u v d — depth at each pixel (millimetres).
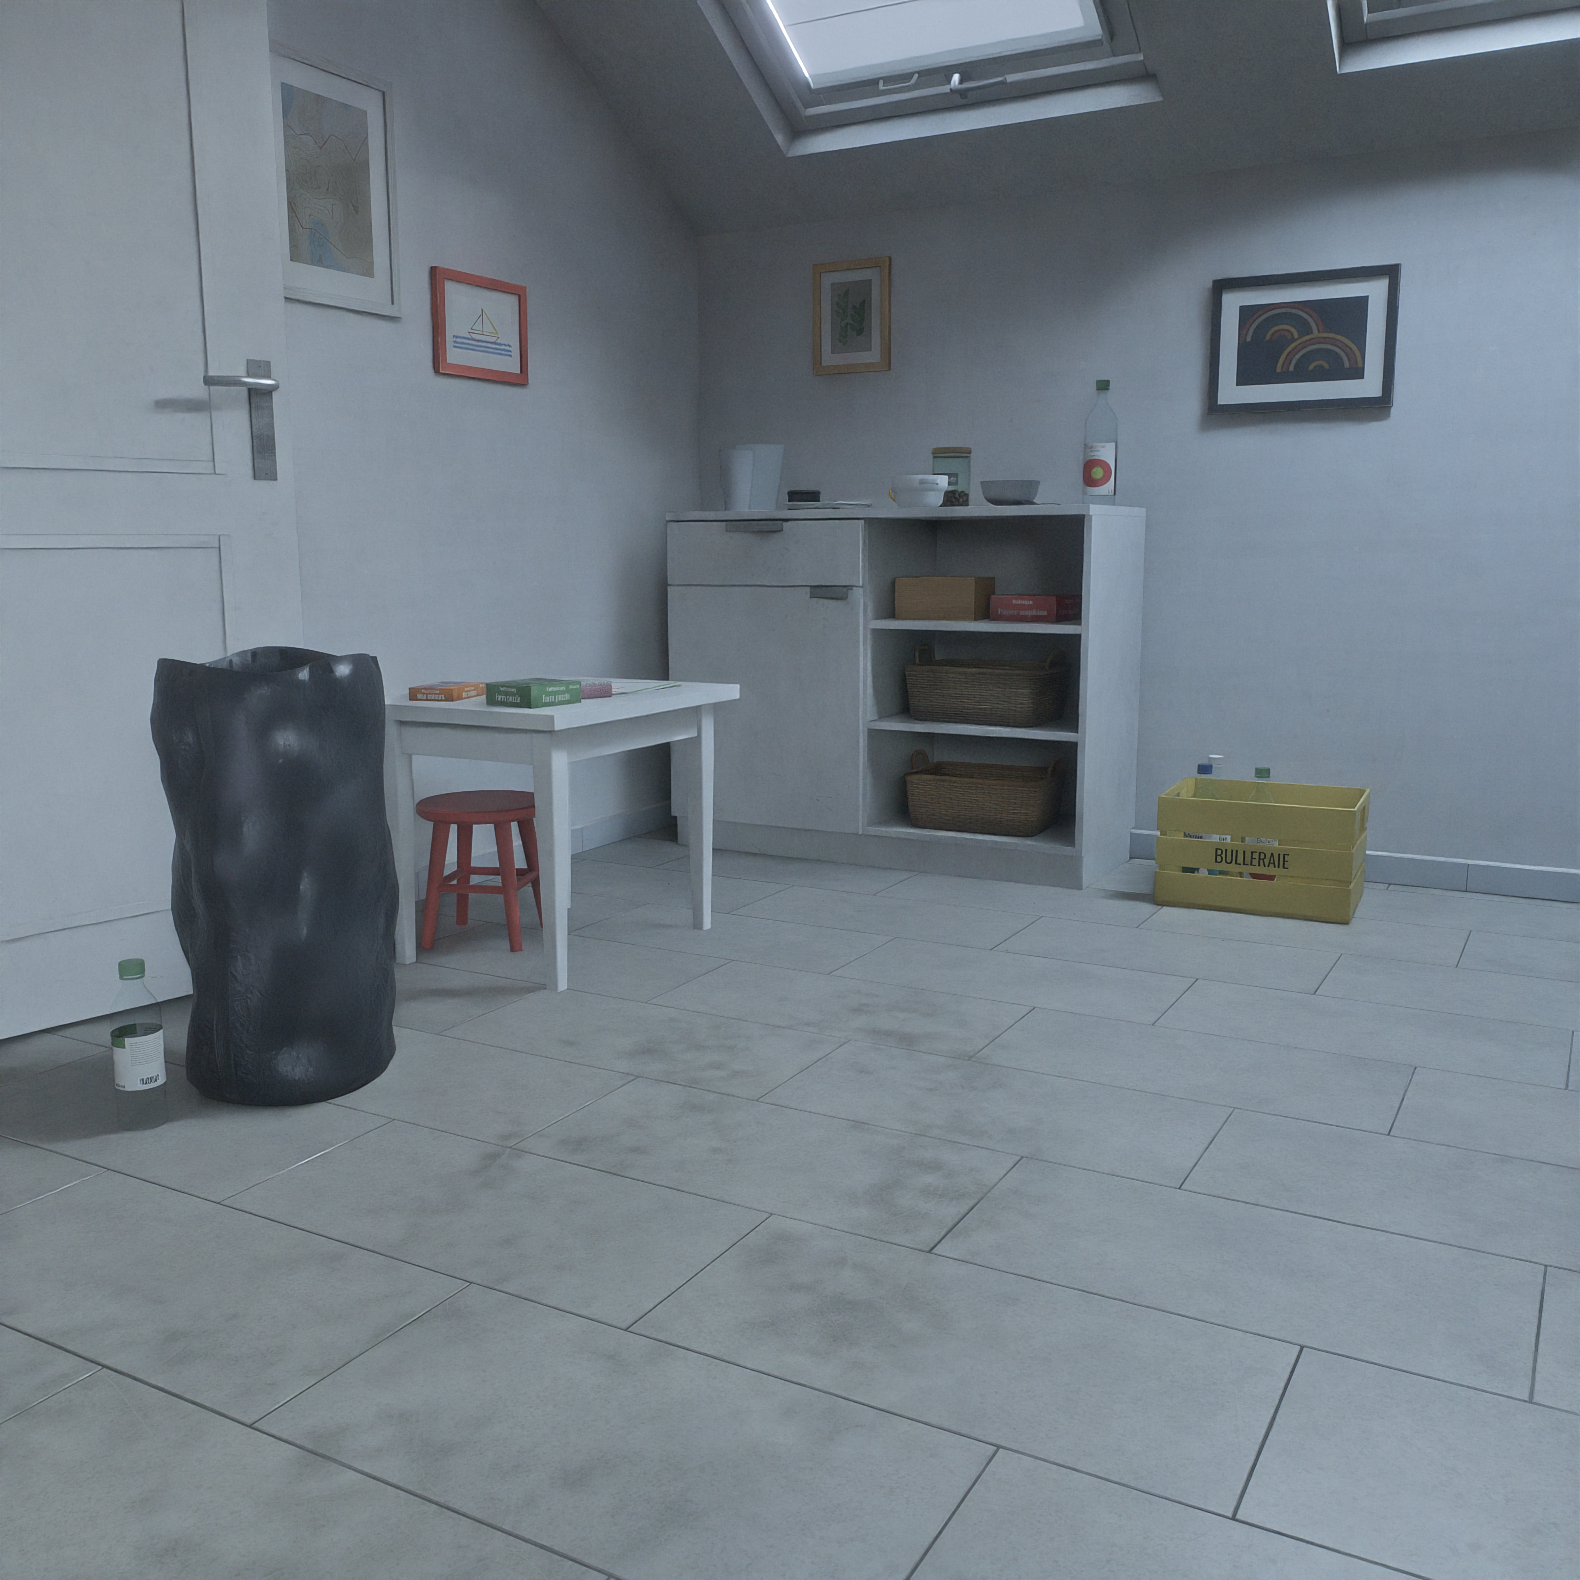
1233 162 3329
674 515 3714
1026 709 3395
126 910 2464
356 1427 1327
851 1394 1374
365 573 3085
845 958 2817
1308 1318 1504
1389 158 3189
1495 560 3203
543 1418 1339
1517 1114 2035
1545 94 2963
